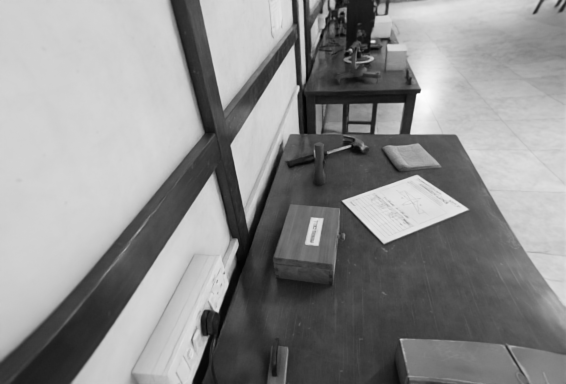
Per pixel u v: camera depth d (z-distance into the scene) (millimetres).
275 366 562
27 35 305
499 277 752
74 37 345
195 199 573
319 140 1361
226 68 756
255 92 920
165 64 506
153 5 473
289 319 697
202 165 594
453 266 783
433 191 1019
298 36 1646
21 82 297
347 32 2156
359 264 805
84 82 355
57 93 325
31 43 307
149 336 491
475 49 5362
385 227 901
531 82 3976
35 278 313
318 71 2164
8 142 287
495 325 662
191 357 513
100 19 378
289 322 691
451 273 767
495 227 880
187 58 565
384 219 927
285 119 1418
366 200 1003
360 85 1880
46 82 316
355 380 592
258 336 671
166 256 527
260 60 1043
